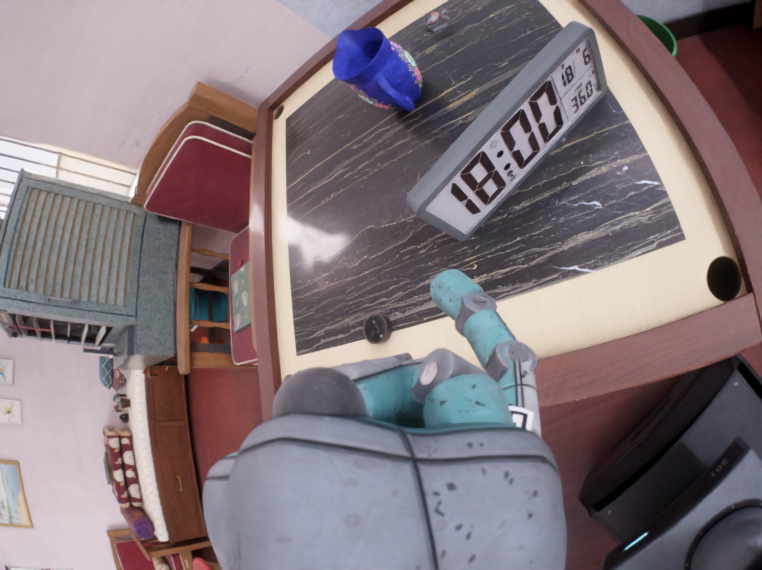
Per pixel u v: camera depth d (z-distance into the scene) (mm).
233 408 1831
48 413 1755
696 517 251
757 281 179
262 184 702
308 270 584
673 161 256
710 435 387
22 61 396
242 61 725
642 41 255
